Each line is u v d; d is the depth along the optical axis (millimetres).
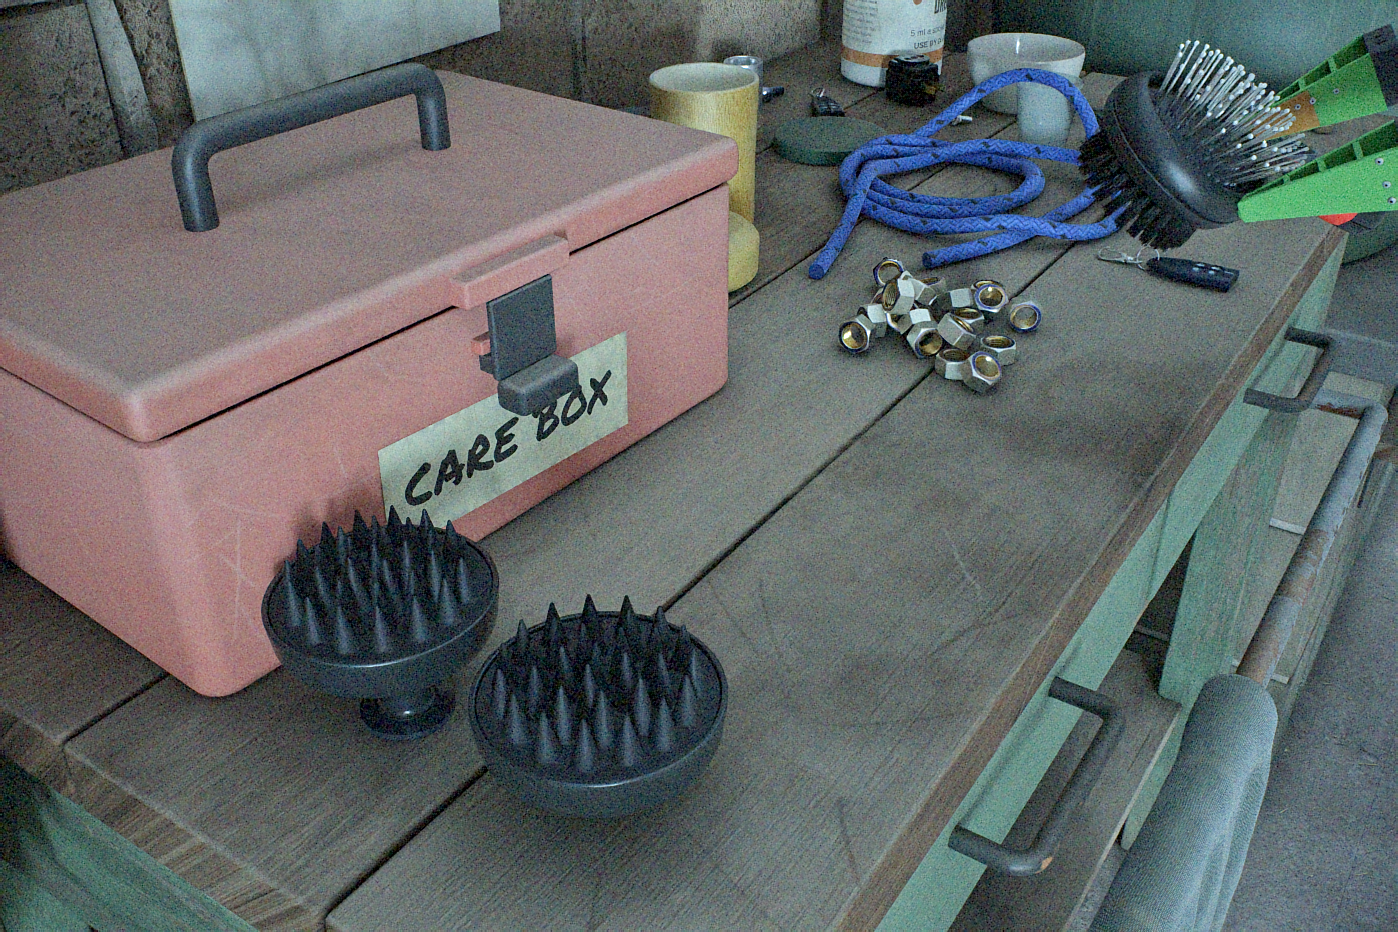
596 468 639
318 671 444
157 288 488
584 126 652
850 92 1189
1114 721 635
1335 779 1656
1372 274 1408
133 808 464
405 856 432
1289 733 1727
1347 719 1749
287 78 813
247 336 453
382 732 478
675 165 606
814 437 663
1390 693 1792
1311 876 1523
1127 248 869
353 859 432
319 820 447
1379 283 1388
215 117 529
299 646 449
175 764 470
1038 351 742
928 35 1171
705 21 1184
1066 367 725
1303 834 1580
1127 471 632
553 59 1028
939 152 997
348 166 604
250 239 528
